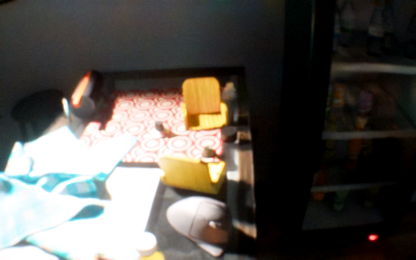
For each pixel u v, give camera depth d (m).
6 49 1.552
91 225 0.468
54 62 1.584
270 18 1.381
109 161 0.622
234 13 1.385
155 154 0.645
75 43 1.517
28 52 1.558
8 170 0.582
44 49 1.544
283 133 1.532
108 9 1.411
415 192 1.477
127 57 1.545
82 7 1.408
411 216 1.462
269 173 1.857
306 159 1.050
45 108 1.348
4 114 1.818
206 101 0.760
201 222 0.430
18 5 1.401
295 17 1.106
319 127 0.977
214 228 0.426
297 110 1.162
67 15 1.433
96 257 0.334
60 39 1.508
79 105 0.739
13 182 0.498
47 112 1.326
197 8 1.386
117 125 0.757
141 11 1.410
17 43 1.529
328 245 1.374
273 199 1.760
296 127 1.186
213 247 0.428
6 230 0.438
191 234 0.440
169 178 0.543
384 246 1.331
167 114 0.789
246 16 1.388
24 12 1.424
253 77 1.551
